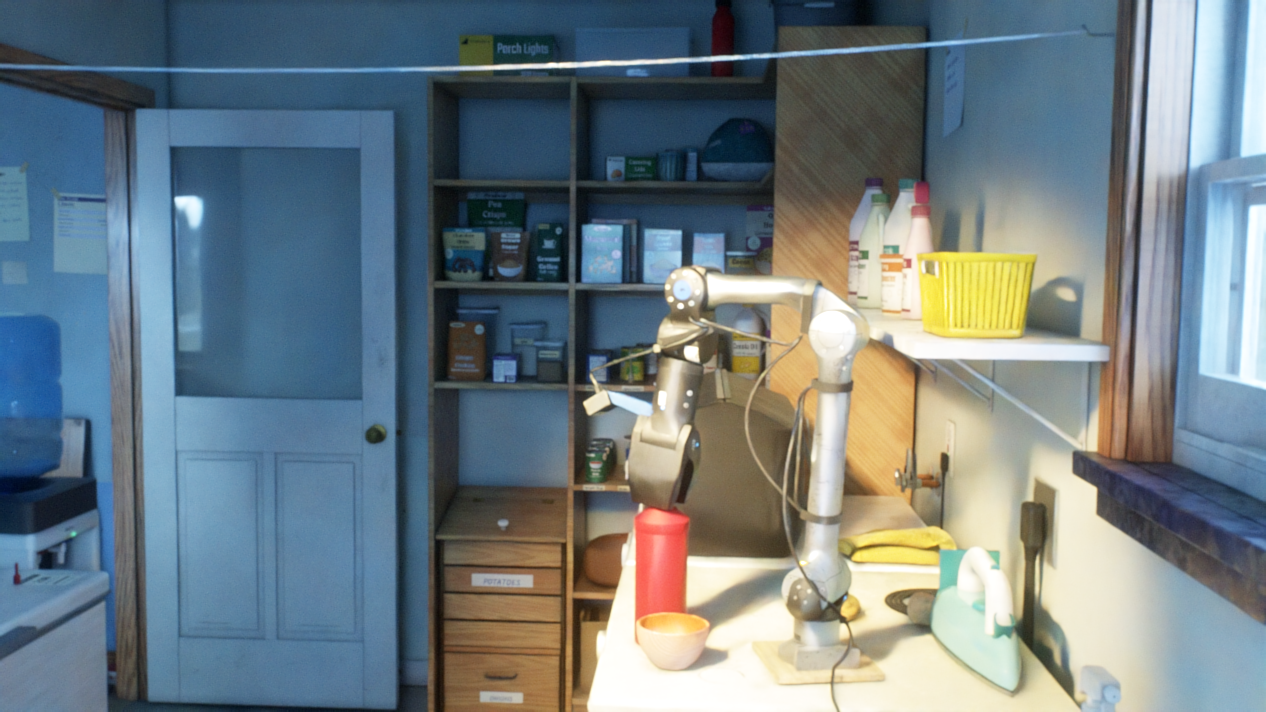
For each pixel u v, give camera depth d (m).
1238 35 1.407
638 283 3.828
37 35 3.344
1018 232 2.008
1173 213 1.442
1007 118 2.095
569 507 3.794
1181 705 1.305
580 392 3.957
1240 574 1.138
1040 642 1.841
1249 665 1.147
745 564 2.207
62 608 2.406
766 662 1.636
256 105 4.152
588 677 3.883
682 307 1.680
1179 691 1.311
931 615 1.803
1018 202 2.011
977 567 1.686
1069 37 1.747
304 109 4.143
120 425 4.047
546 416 4.180
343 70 1.621
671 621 1.693
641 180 3.890
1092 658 1.599
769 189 3.730
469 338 3.823
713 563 2.210
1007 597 1.606
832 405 1.600
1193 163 1.430
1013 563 2.004
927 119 2.850
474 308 4.078
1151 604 1.395
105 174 3.994
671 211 4.096
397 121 4.127
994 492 2.140
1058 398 1.767
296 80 4.136
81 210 4.218
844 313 1.573
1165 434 1.464
